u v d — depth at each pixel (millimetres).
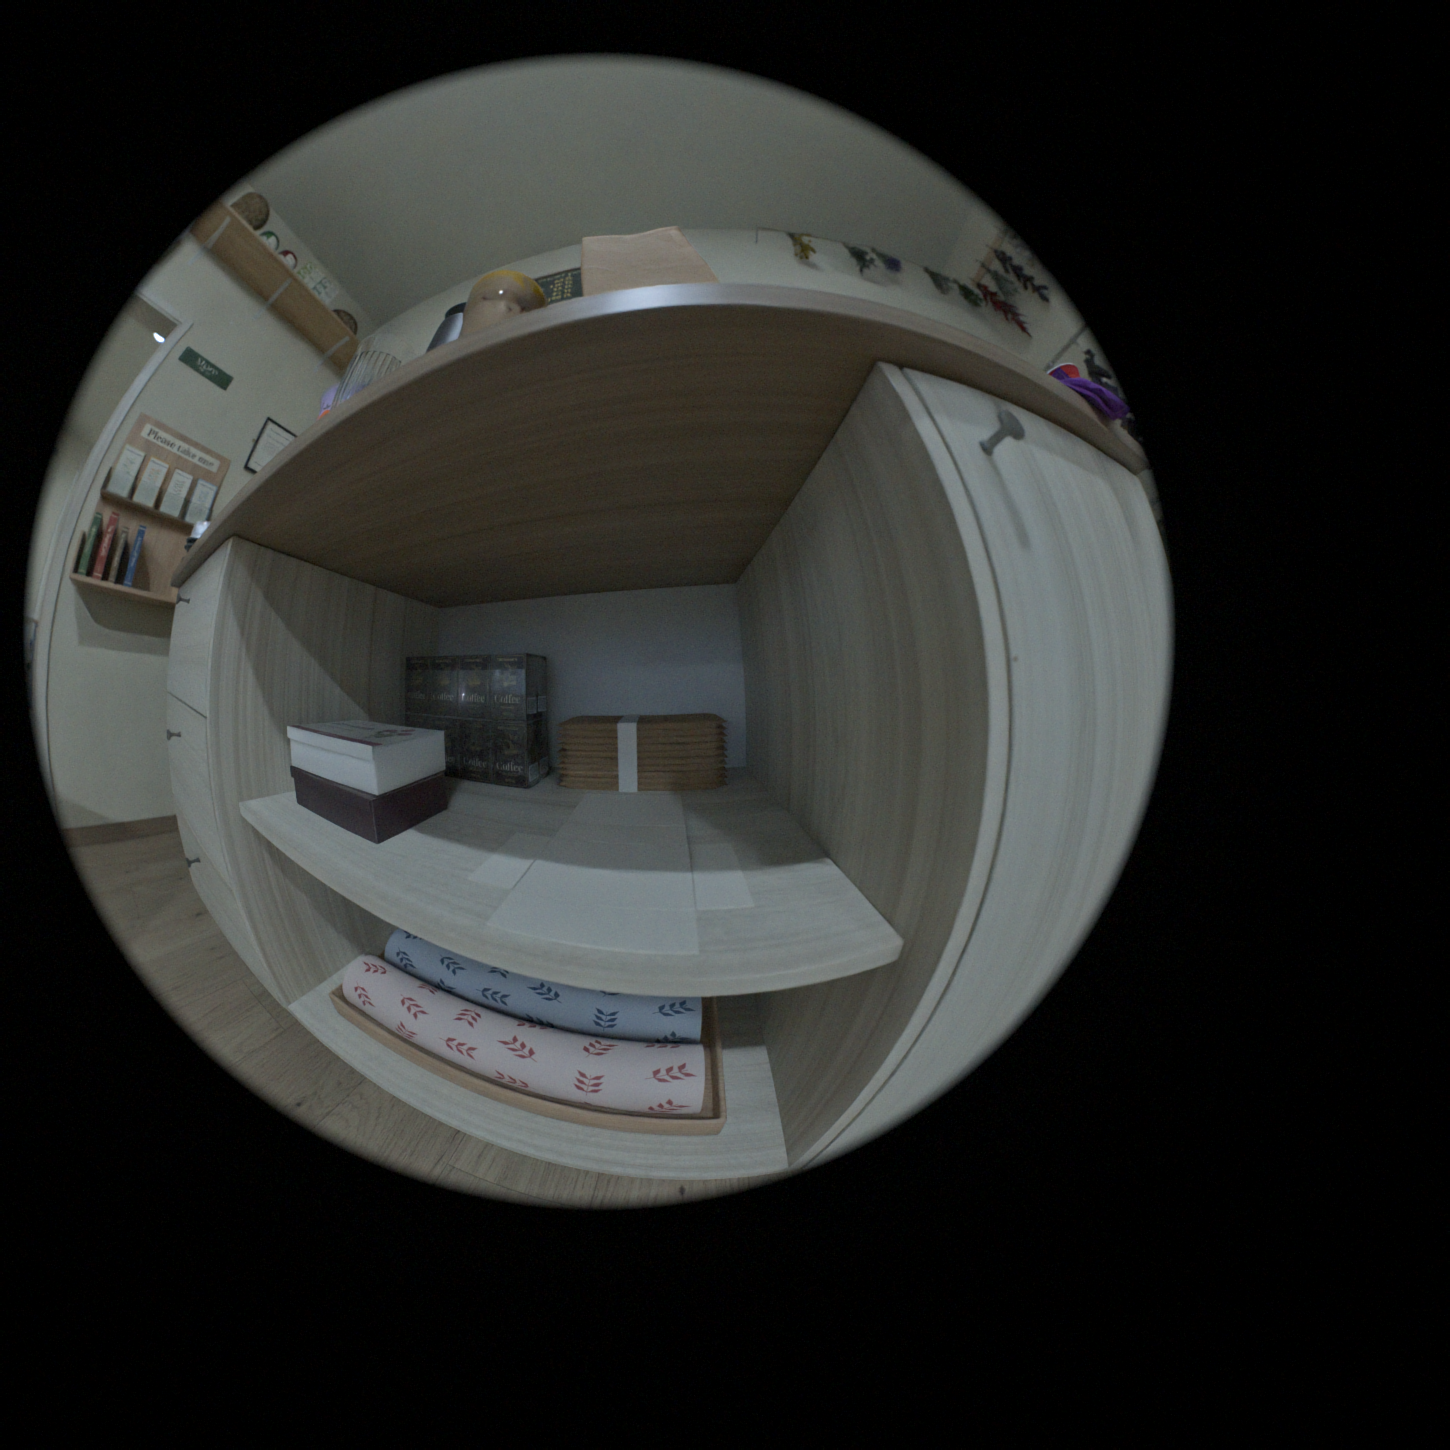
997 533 81
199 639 242
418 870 214
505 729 490
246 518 228
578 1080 132
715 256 826
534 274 1038
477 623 703
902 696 144
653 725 467
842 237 684
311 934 242
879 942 92
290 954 191
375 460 209
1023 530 75
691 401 179
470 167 484
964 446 90
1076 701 52
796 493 278
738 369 147
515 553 440
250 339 591
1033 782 57
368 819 247
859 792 180
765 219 752
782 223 744
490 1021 200
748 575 498
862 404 139
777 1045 151
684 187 660
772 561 378
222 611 238
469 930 151
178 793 253
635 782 456
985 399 85
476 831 310
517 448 225
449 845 270
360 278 945
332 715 412
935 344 80
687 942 141
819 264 715
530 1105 106
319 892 292
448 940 142
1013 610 75
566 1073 140
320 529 297
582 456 241
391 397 151
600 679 623
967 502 89
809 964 99
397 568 457
